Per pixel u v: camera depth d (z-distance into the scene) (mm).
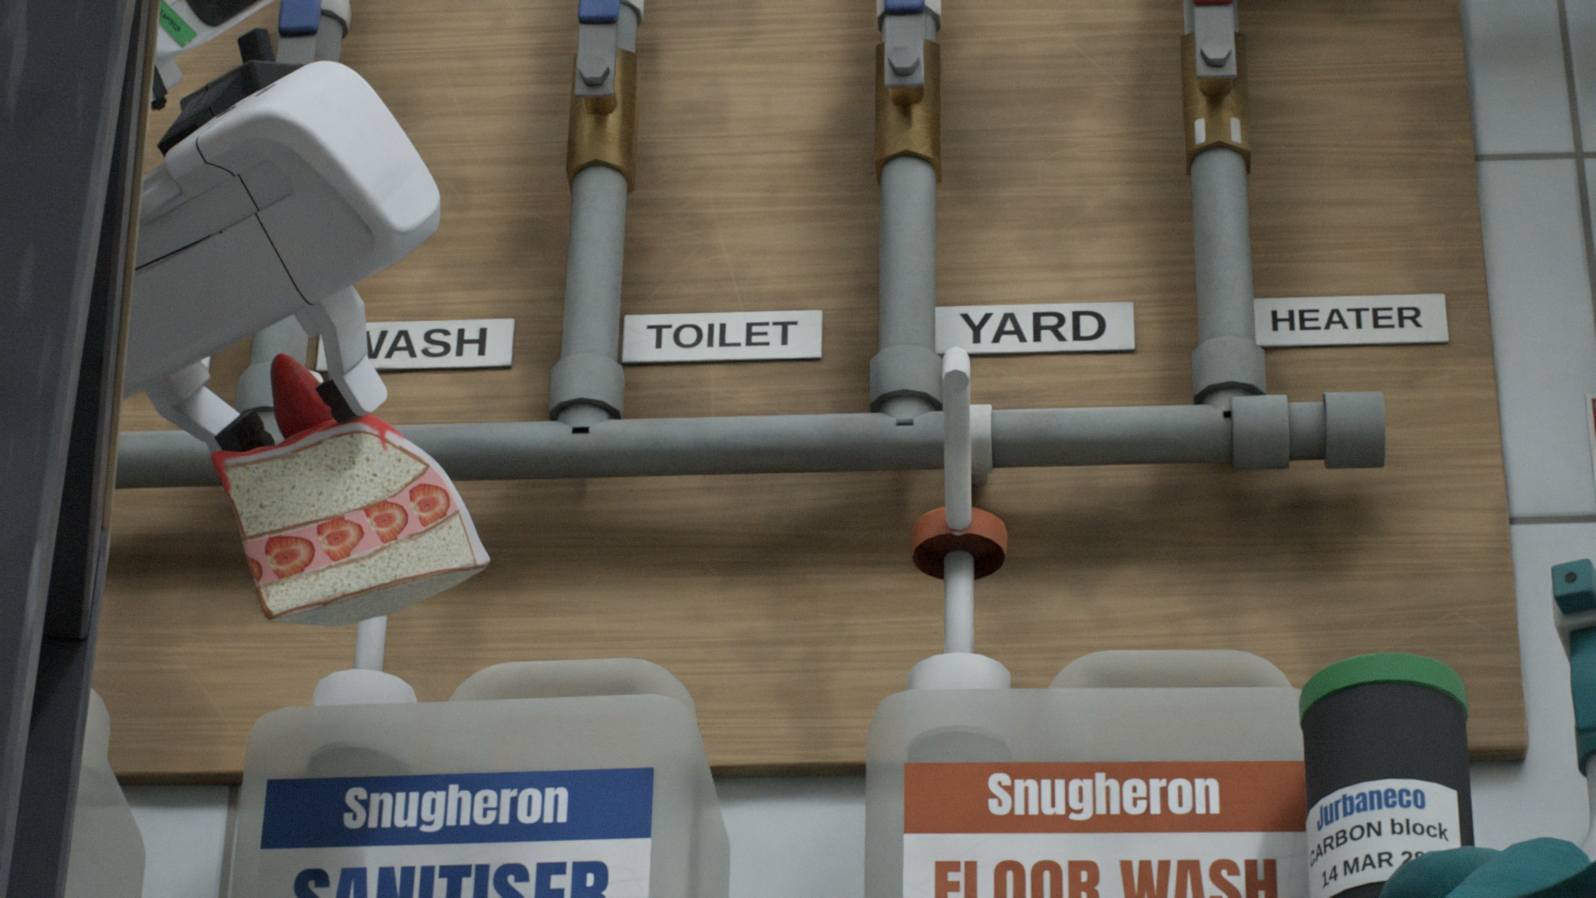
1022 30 1892
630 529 1752
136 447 1743
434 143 1882
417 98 1898
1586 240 1813
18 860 992
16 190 637
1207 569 1717
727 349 1799
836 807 1681
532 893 1484
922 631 1711
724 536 1746
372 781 1519
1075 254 1816
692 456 1722
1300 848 1474
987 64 1882
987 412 1715
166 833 1698
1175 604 1709
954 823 1486
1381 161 1832
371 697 1591
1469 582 1703
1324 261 1803
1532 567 1719
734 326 1806
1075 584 1719
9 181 637
